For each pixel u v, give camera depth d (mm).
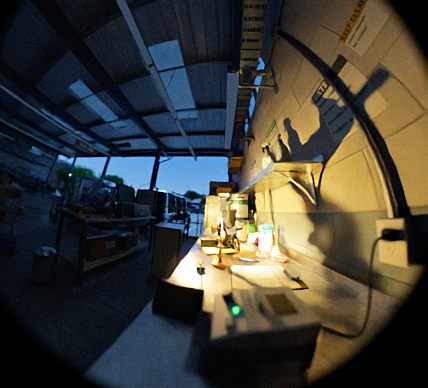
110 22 1260
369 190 198
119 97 2790
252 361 66
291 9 370
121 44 1705
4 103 2030
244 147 2353
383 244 111
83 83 2529
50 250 692
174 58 2216
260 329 96
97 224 1288
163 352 95
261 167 1323
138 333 125
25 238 878
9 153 3512
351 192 264
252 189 1069
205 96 3132
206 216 1861
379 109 156
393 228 98
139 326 143
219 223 722
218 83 2688
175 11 1277
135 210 2039
